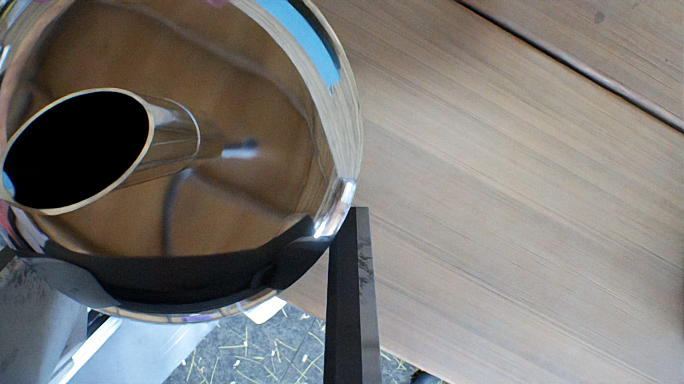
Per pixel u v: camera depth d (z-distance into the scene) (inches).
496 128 8.89
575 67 8.91
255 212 3.78
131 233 3.76
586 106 8.92
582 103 8.91
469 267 9.18
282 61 3.66
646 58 8.86
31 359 4.19
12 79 3.59
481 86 8.79
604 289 9.35
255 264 3.85
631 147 9.04
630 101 9.10
